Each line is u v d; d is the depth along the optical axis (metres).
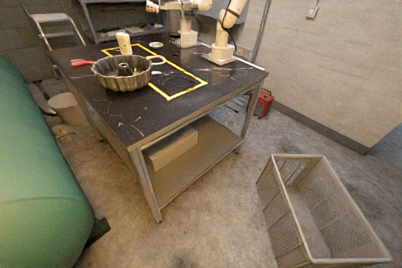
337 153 1.763
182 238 1.100
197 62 1.112
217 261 1.028
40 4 1.942
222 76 0.996
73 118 1.680
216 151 1.355
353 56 1.467
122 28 2.545
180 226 1.150
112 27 2.410
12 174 0.517
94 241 1.039
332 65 1.596
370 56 1.396
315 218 1.233
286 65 1.887
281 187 1.005
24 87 1.108
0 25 1.822
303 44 1.682
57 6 2.043
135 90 0.816
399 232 1.244
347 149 1.818
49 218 0.515
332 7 1.421
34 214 0.486
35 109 0.962
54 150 0.760
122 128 0.627
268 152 1.695
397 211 1.359
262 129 1.937
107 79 0.707
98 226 1.029
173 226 1.146
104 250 1.021
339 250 1.029
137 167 0.674
